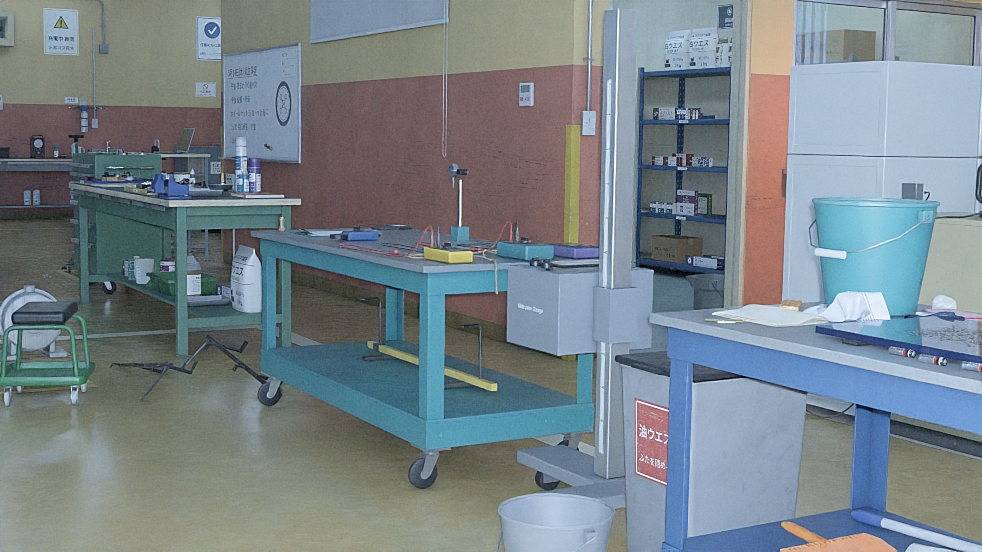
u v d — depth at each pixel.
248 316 6.728
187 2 17.649
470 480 4.267
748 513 3.190
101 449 4.605
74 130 17.070
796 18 7.210
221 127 11.300
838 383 2.382
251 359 6.506
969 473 4.431
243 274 6.815
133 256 9.029
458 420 4.137
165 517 3.800
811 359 2.442
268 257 5.376
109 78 17.231
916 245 2.799
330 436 4.864
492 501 4.023
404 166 8.155
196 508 3.897
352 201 8.887
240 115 10.832
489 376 4.853
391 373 4.886
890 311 2.819
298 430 4.954
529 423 4.272
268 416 5.193
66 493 4.033
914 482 4.306
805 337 2.506
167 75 17.613
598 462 3.841
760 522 3.215
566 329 3.769
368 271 4.420
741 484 3.165
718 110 10.697
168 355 6.586
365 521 3.794
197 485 4.154
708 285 7.770
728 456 3.131
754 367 2.584
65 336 7.136
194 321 6.587
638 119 10.957
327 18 9.121
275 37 10.070
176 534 3.640
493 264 4.109
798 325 2.669
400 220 8.237
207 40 17.834
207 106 17.933
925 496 4.135
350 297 8.980
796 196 5.422
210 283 7.571
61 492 4.043
